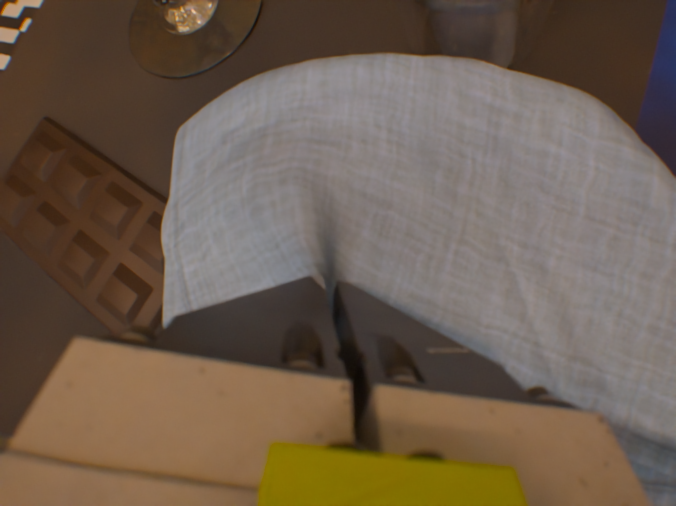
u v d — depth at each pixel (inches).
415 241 5.88
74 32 9.90
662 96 7.04
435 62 6.15
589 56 7.26
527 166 6.07
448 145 6.05
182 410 2.40
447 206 5.96
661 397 5.54
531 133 5.99
